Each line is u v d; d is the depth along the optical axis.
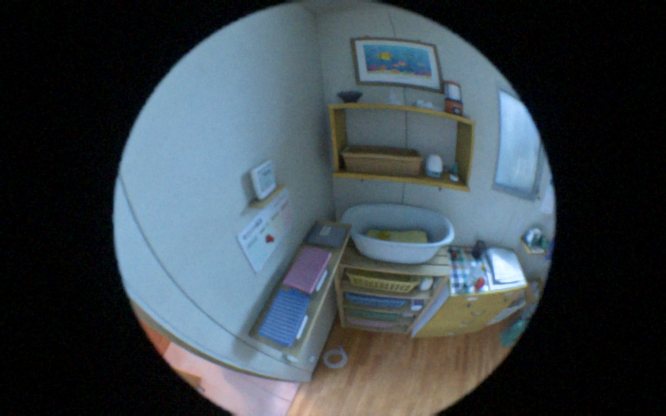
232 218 0.364
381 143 0.822
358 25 0.412
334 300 1.380
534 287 0.638
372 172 0.737
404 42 0.420
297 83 0.503
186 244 0.236
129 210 0.101
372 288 0.994
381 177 0.704
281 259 0.590
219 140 0.283
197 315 0.235
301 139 0.625
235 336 0.343
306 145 0.671
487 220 0.816
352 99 0.613
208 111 0.225
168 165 0.175
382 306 1.093
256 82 0.321
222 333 0.296
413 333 1.195
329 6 0.290
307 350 0.869
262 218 0.469
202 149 0.246
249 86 0.305
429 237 0.925
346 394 0.811
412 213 0.950
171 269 0.193
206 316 0.261
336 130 0.683
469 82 0.425
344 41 0.508
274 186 0.453
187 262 0.236
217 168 0.298
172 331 0.148
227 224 0.349
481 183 0.721
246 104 0.323
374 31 0.423
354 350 1.206
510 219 0.721
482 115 0.505
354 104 0.576
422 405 0.528
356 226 0.989
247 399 0.641
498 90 0.345
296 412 0.618
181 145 0.192
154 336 0.632
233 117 0.300
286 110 0.492
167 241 0.190
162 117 0.124
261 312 0.464
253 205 0.399
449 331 0.988
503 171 0.654
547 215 0.482
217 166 0.297
